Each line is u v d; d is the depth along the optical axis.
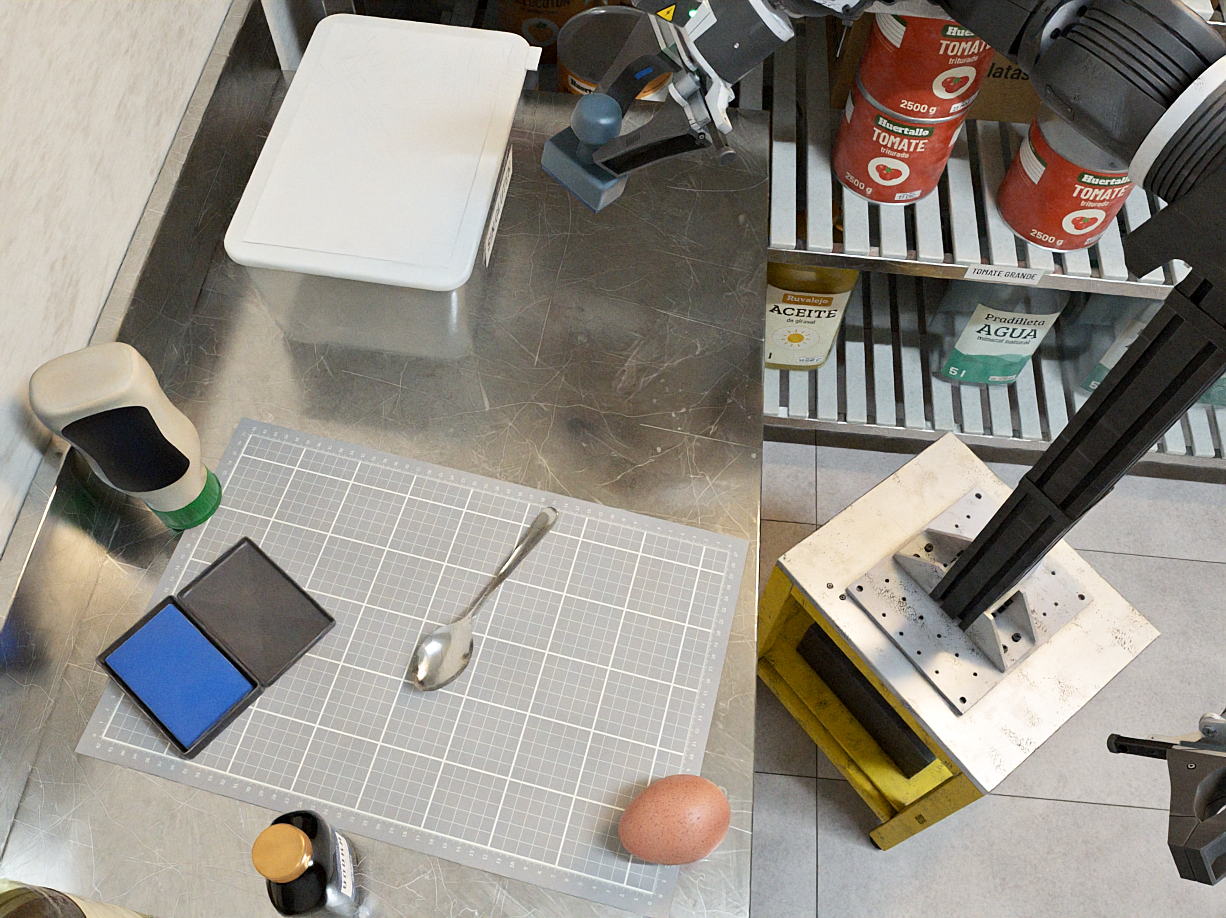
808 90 1.508
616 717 0.768
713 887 0.715
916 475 1.347
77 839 0.717
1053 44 0.706
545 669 0.784
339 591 0.810
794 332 1.666
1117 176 1.248
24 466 0.736
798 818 1.589
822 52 1.549
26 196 0.707
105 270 0.822
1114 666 1.228
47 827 0.720
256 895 0.703
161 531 0.833
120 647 0.767
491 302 0.954
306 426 0.884
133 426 0.711
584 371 0.920
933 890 1.544
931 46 1.174
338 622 0.797
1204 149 0.641
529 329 0.940
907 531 1.307
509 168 0.956
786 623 1.585
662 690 0.779
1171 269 1.374
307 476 0.858
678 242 0.995
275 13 1.122
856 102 1.315
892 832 1.472
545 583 0.818
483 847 0.721
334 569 0.818
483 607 0.807
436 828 0.726
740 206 1.020
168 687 0.754
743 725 0.771
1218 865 0.560
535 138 1.057
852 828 1.584
